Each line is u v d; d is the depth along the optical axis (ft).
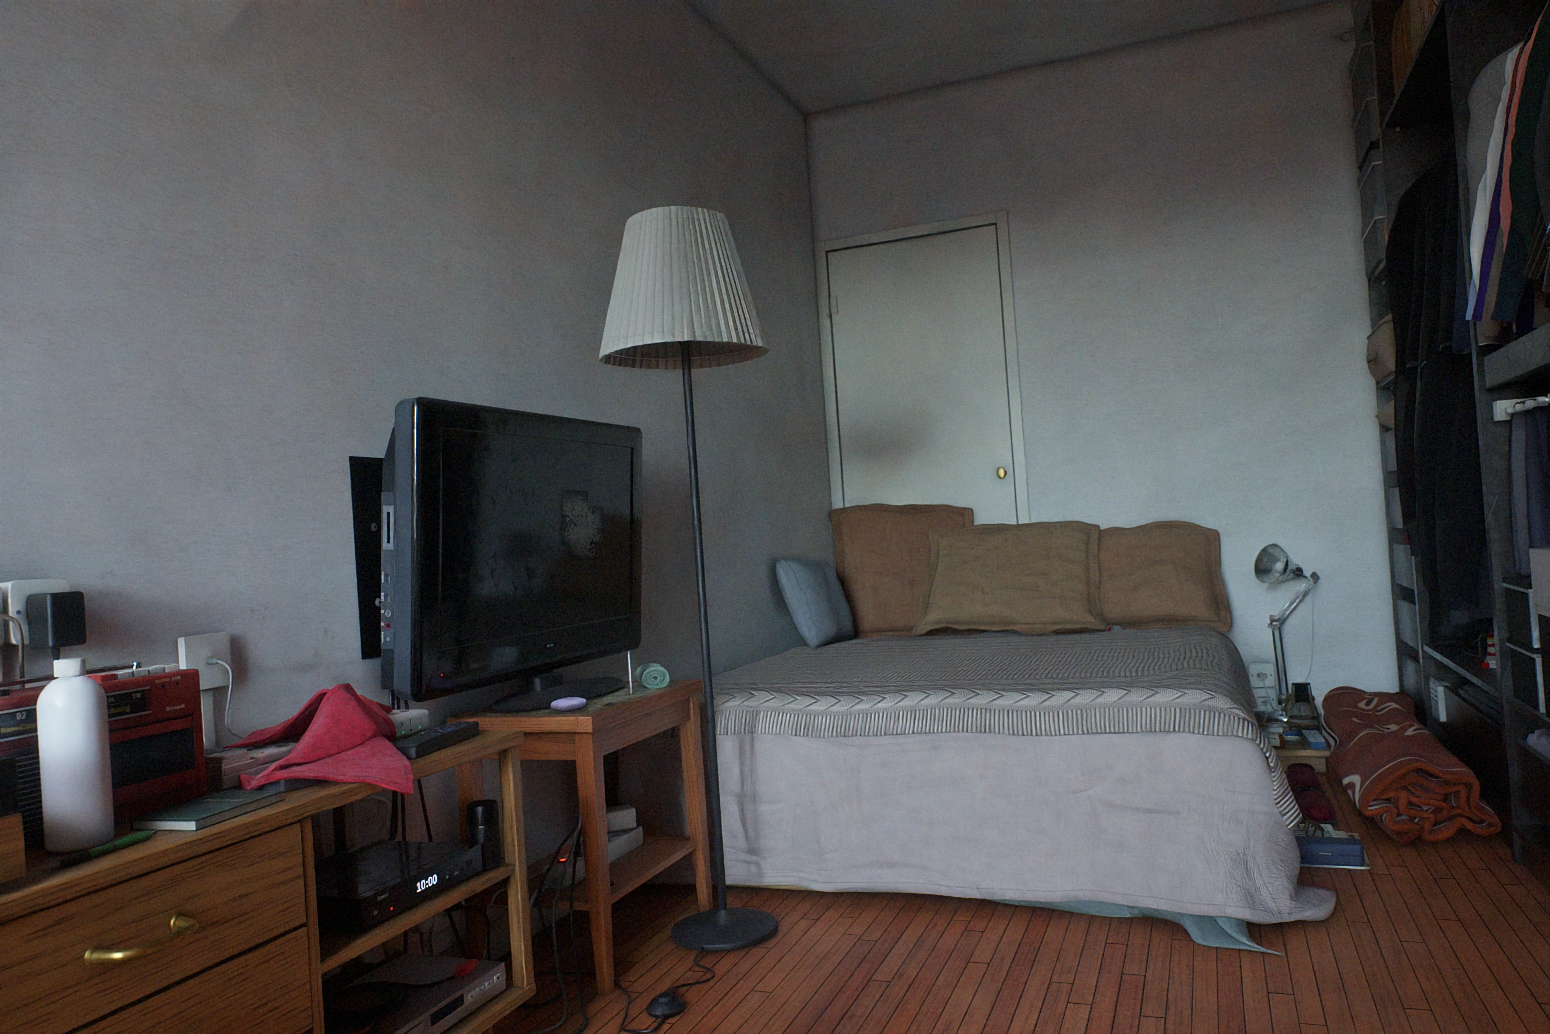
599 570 8.432
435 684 6.632
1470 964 6.383
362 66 6.967
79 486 5.019
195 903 3.934
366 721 5.052
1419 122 11.033
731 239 7.686
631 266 7.466
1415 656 12.484
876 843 8.064
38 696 3.957
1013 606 12.873
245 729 5.779
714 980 6.907
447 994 5.324
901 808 8.007
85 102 5.178
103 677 4.246
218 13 5.940
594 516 8.351
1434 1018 5.776
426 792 7.052
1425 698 11.103
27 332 4.844
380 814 6.656
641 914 8.239
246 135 6.060
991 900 8.020
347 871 5.255
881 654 11.386
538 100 8.866
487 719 7.063
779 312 13.720
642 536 9.987
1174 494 13.540
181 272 5.607
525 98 8.690
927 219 14.617
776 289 13.677
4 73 4.829
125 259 5.316
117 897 3.661
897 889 7.990
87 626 5.008
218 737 5.620
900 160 14.741
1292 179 13.029
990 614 12.902
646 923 8.037
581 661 8.217
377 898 4.890
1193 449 13.456
